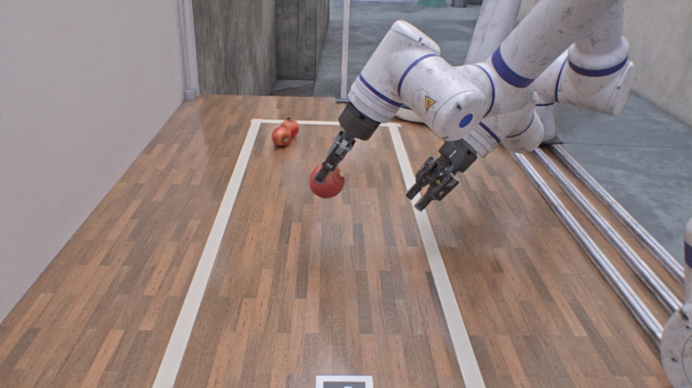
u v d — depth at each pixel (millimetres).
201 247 1132
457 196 1385
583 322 952
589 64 1444
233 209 1285
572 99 1571
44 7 1017
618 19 1352
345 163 1552
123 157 1440
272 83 5116
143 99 1587
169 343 872
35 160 1001
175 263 1076
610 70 1442
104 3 1291
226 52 3099
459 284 1043
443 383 815
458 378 825
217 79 2906
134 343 870
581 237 1180
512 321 949
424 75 893
